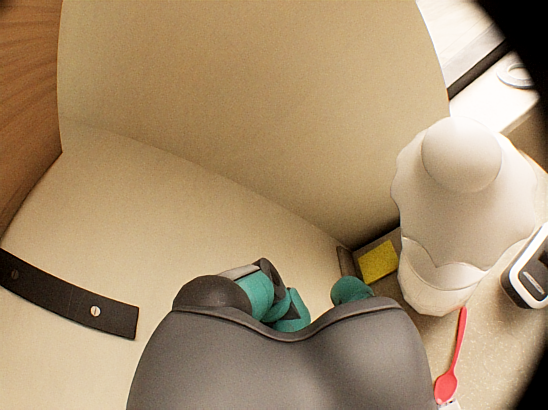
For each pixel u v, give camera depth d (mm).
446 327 103
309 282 220
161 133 165
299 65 98
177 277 133
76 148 120
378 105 107
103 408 52
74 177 111
